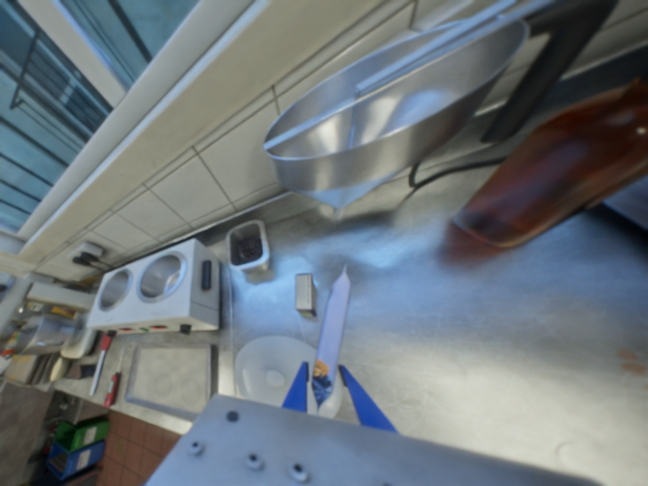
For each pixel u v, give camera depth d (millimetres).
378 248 329
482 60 142
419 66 143
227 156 348
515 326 216
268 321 385
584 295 200
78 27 259
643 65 215
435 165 335
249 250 487
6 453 1120
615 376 174
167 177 394
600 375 178
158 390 465
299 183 194
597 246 209
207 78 244
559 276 214
